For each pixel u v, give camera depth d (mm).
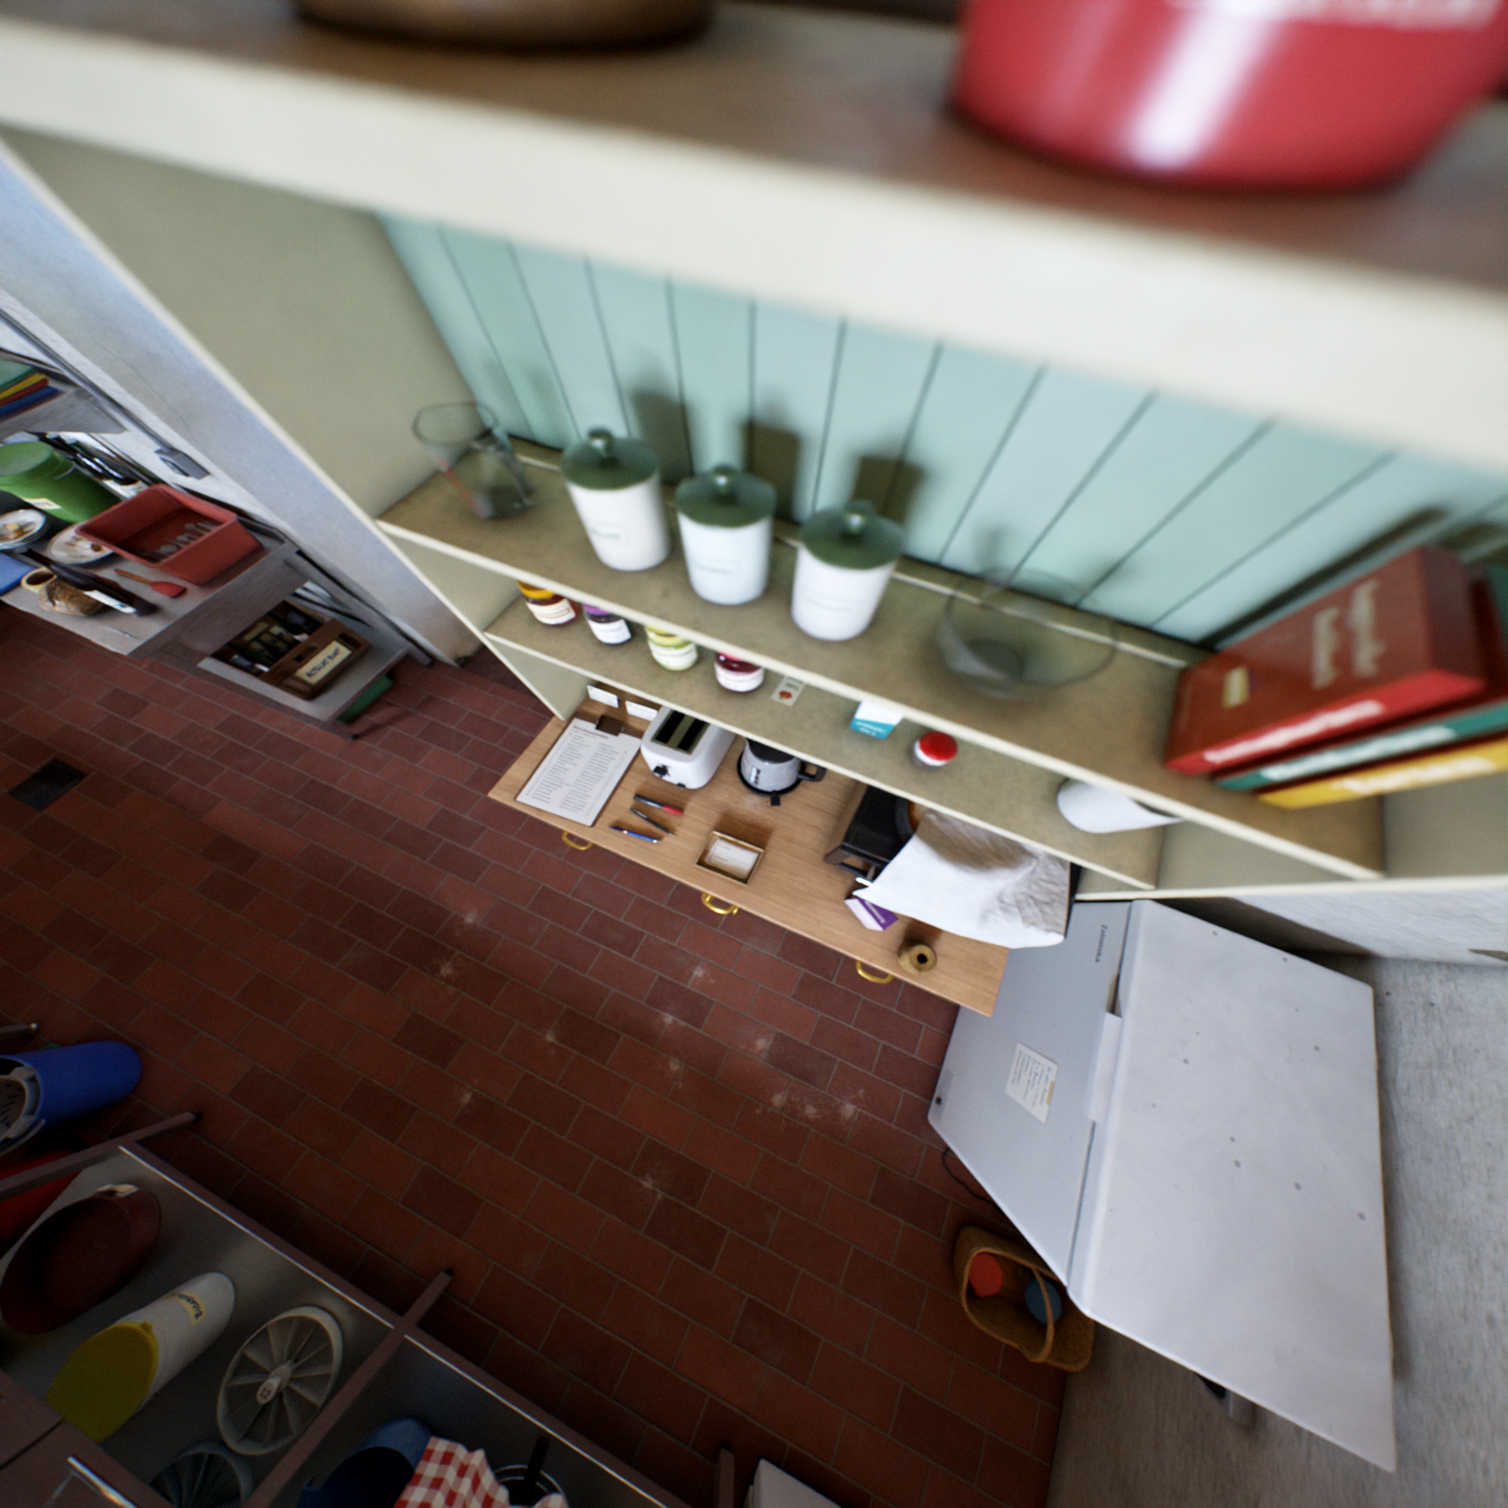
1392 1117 1006
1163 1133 939
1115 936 1184
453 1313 1370
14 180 876
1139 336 161
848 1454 1274
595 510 499
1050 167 167
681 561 596
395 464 608
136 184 360
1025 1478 1264
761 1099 1614
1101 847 716
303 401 501
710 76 207
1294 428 356
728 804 1177
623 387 552
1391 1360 862
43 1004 1678
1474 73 142
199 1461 1097
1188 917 1126
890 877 855
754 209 171
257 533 1598
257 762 2106
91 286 991
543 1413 1160
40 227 915
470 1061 1639
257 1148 1521
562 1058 1650
